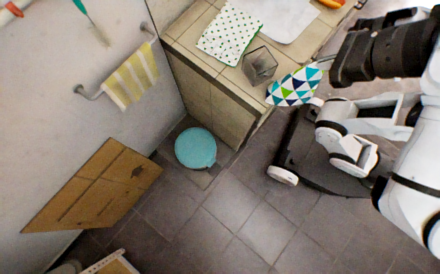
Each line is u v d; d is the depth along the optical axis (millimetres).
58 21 463
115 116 857
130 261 1365
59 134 677
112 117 845
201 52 739
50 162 725
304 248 1388
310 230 1412
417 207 298
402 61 329
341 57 421
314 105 1380
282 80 611
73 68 567
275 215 1432
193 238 1398
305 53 741
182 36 753
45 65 502
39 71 500
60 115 632
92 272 997
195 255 1375
